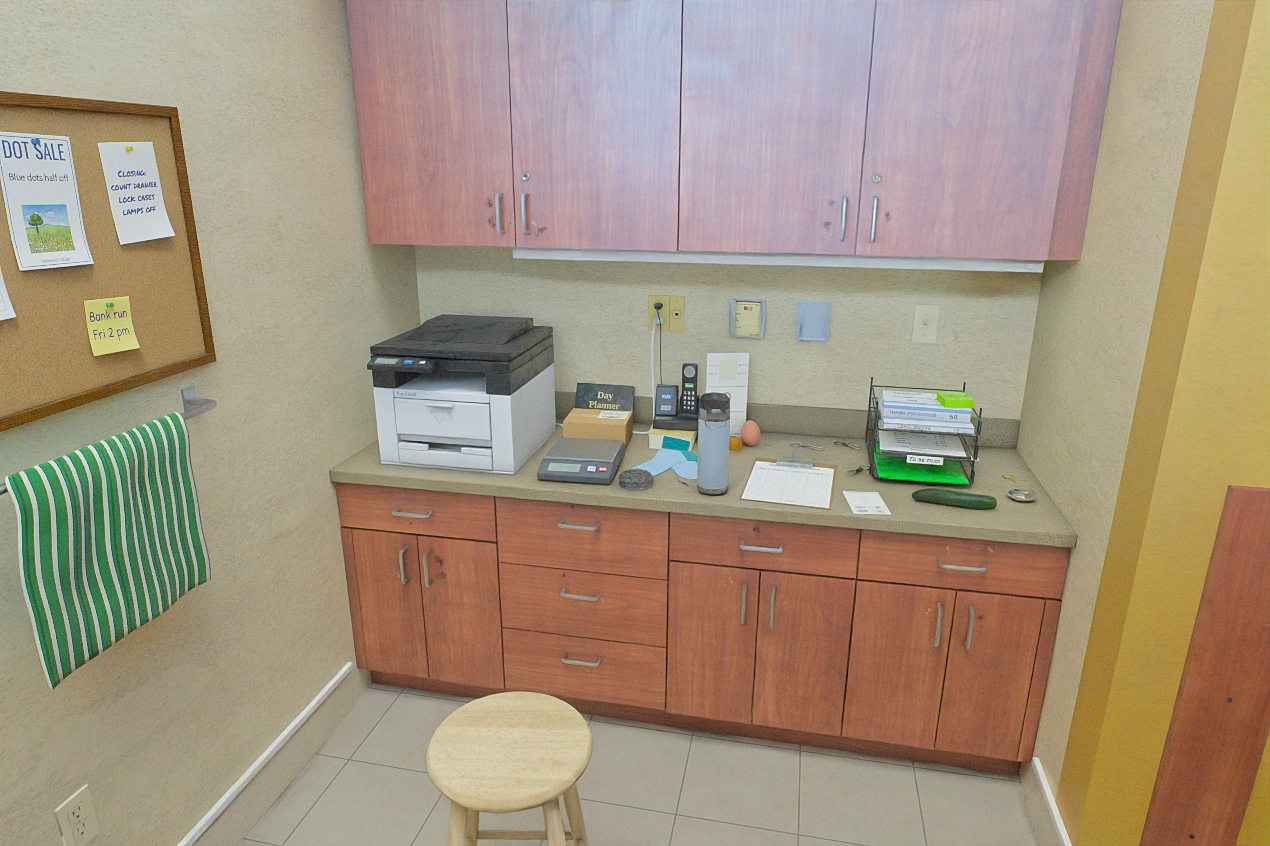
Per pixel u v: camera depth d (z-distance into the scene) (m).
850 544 1.990
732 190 2.057
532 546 2.186
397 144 2.209
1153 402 1.503
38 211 1.324
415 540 2.262
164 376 1.605
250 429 1.899
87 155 1.408
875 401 2.226
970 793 2.096
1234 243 1.335
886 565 1.986
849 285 2.382
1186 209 1.421
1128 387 1.622
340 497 2.274
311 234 2.083
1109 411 1.712
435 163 2.202
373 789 2.107
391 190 2.251
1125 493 1.602
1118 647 1.584
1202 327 1.382
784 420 2.525
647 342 2.566
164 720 1.688
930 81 1.888
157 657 1.658
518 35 2.056
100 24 1.426
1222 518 1.460
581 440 2.312
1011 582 1.931
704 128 2.027
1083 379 1.881
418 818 2.014
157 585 1.520
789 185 2.024
